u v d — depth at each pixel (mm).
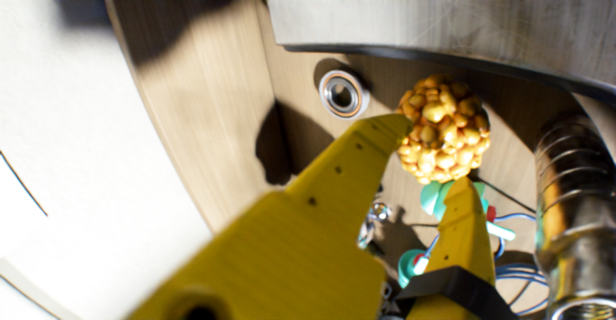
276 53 163
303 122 187
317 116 174
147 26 103
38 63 82
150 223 165
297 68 160
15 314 88
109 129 126
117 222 144
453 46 63
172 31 114
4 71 69
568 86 51
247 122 176
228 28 139
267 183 213
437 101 84
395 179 160
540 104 81
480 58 60
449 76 91
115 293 150
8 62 69
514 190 108
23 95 81
